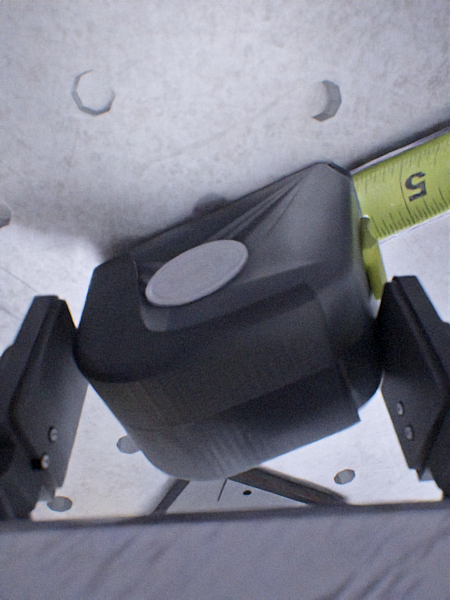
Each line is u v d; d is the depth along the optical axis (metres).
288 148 0.154
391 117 0.154
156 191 0.154
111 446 0.207
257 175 0.157
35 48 0.129
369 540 0.053
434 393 0.089
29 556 0.054
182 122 0.145
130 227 0.159
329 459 0.234
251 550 0.053
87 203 0.153
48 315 0.107
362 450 0.234
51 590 0.051
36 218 0.153
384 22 0.139
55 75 0.133
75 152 0.144
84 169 0.147
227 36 0.135
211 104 0.143
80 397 0.121
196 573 0.052
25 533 0.056
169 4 0.129
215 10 0.131
